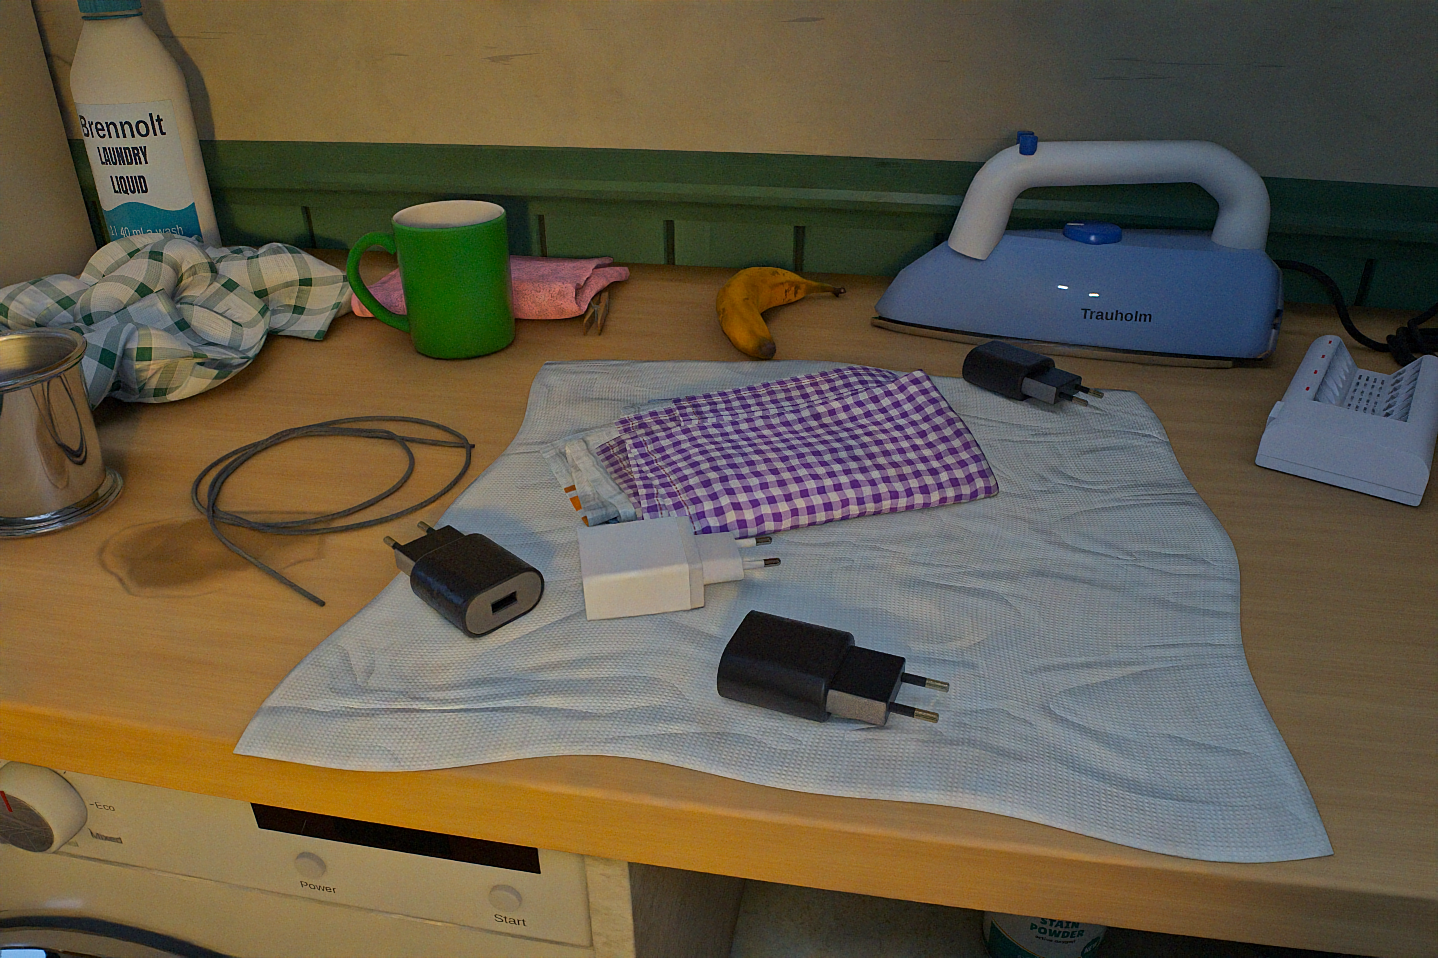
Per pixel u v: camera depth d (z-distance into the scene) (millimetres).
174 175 850
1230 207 713
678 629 463
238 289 767
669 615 472
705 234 920
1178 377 711
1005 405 668
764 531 523
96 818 539
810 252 911
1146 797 373
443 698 422
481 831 400
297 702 419
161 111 825
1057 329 738
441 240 692
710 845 380
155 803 522
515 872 495
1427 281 828
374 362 737
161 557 515
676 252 932
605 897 452
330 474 591
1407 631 459
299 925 558
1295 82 777
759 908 881
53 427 519
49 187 934
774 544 524
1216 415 657
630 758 393
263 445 616
